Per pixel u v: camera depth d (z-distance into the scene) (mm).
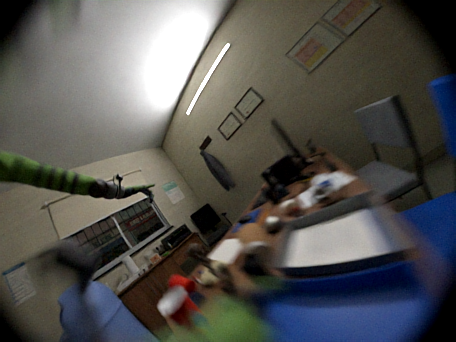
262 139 1322
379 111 344
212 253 577
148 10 543
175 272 1189
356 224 179
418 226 161
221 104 1445
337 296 108
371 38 371
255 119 1280
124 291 794
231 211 2037
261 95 1137
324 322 89
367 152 735
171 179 2347
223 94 1375
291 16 618
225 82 1295
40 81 406
